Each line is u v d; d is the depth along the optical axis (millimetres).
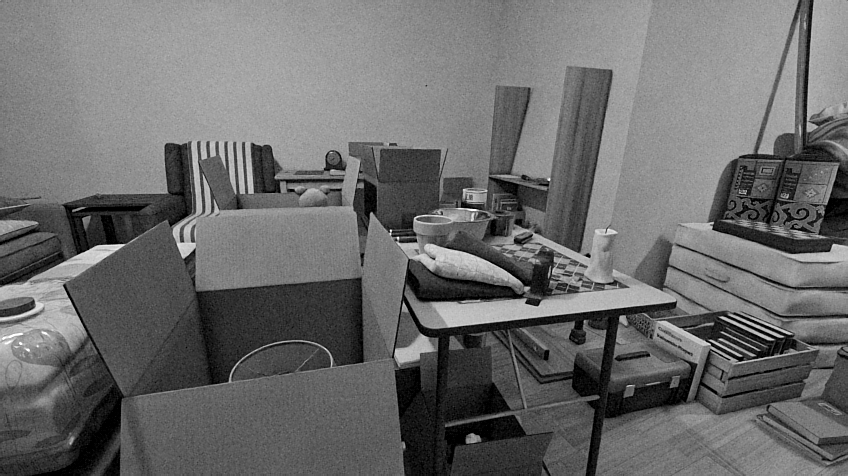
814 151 2086
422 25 2955
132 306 574
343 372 579
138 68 2576
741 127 2321
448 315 636
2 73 2404
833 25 2437
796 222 2142
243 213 1033
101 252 1138
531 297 709
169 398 513
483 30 3085
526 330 1962
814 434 1239
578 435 1313
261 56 2740
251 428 532
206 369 870
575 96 1953
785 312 1632
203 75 2684
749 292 1773
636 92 1847
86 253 1120
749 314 1775
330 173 2655
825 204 2080
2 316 582
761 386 1445
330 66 2876
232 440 523
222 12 2602
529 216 2779
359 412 573
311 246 923
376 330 743
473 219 1191
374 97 3025
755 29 2105
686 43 1899
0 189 2582
